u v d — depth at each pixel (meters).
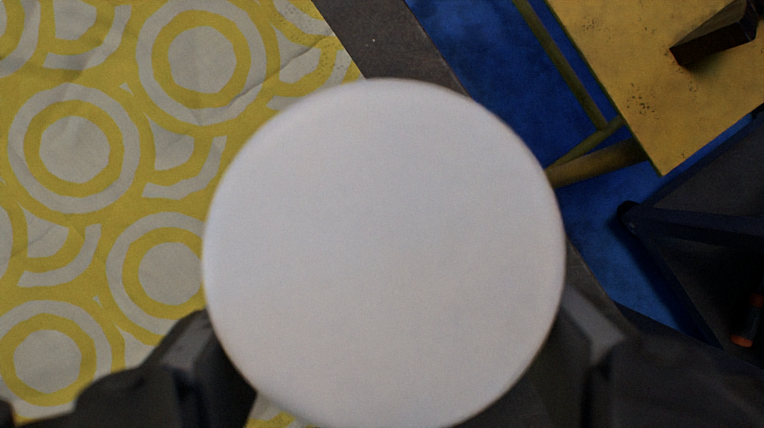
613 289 1.128
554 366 0.092
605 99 1.087
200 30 0.257
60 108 0.256
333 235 0.084
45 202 0.258
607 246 1.118
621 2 0.551
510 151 0.084
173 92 0.258
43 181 0.257
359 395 0.086
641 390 0.063
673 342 0.071
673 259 0.992
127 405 0.066
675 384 0.064
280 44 0.260
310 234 0.083
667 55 0.560
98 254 0.262
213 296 0.083
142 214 0.263
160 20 0.255
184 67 0.258
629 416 0.050
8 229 0.259
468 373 0.087
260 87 0.260
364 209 0.084
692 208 0.985
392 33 0.264
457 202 0.085
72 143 0.258
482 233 0.085
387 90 0.082
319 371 0.086
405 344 0.086
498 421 0.288
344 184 0.083
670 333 0.803
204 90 0.259
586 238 1.113
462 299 0.086
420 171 0.084
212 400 0.081
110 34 0.254
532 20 0.913
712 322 1.009
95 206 0.260
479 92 1.067
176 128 0.259
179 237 0.265
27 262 0.260
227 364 0.090
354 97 0.082
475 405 0.088
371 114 0.082
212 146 0.261
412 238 0.085
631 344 0.074
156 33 0.255
